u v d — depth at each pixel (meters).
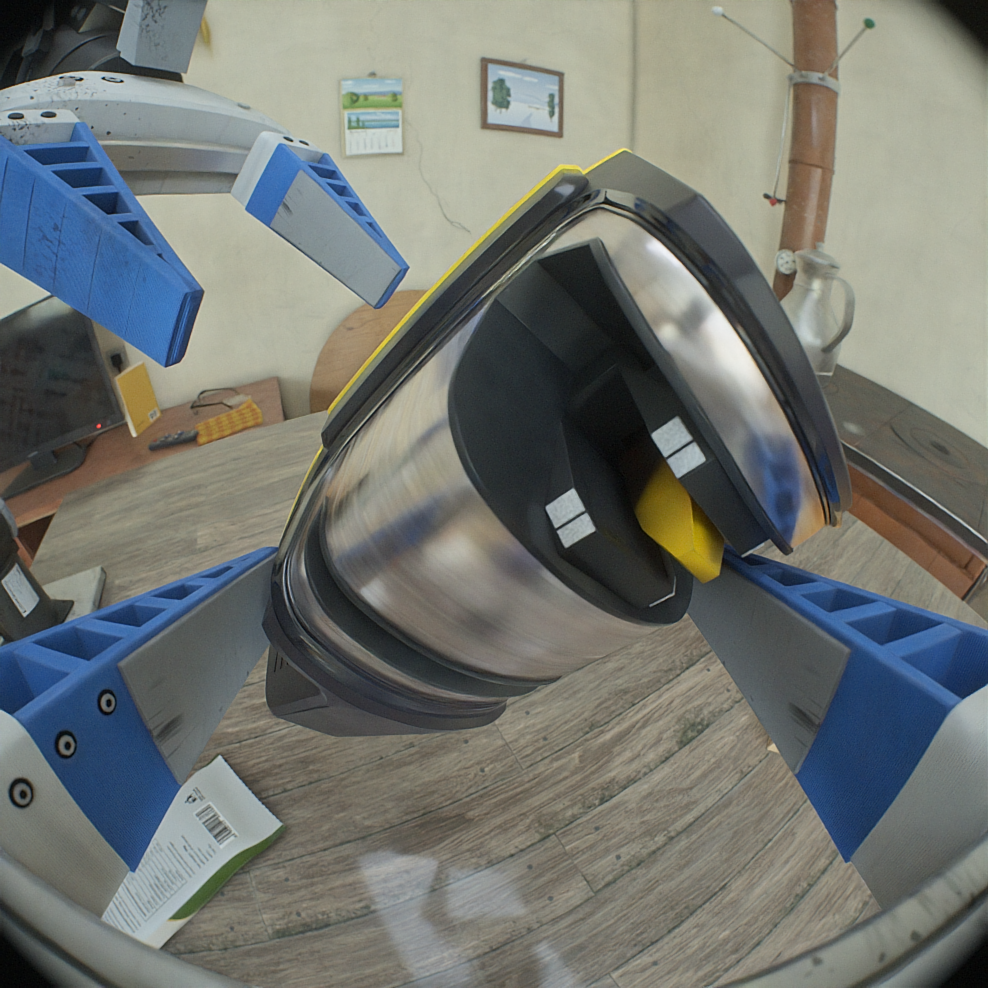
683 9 0.866
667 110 1.206
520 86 1.118
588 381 0.070
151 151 0.076
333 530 0.069
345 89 0.912
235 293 1.138
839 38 0.526
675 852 0.191
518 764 0.249
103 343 0.969
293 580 0.076
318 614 0.073
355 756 0.249
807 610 0.052
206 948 0.122
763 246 1.158
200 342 1.157
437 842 0.205
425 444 0.058
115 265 0.050
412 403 0.067
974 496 0.433
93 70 0.051
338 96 0.925
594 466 0.070
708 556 0.062
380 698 0.084
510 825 0.215
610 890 0.177
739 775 0.227
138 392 1.024
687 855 0.188
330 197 0.112
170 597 0.065
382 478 0.062
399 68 0.941
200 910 0.141
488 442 0.057
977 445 0.593
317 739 0.256
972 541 0.374
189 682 0.055
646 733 0.262
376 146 1.068
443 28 0.895
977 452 0.564
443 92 1.050
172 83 0.077
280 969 0.124
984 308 0.580
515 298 0.065
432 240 1.358
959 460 0.520
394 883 0.181
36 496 0.783
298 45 0.759
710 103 1.042
